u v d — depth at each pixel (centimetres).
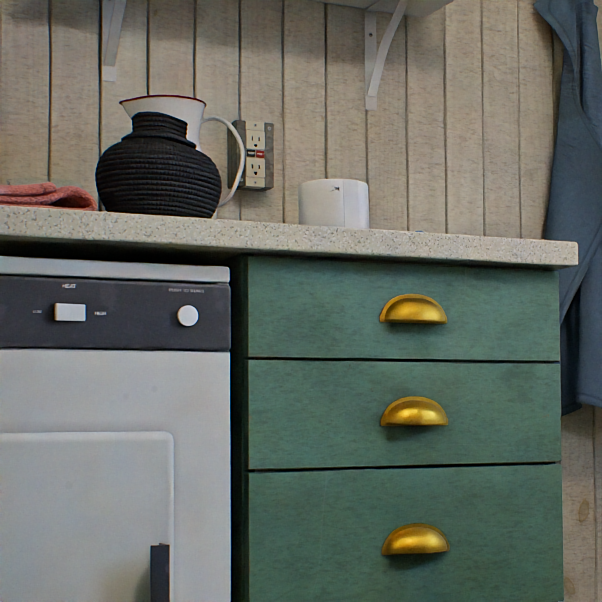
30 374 164.4
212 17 241.5
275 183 245.5
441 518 189.3
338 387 183.0
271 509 177.6
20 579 159.4
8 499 159.3
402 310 185.8
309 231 178.9
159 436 168.4
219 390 175.5
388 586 184.9
